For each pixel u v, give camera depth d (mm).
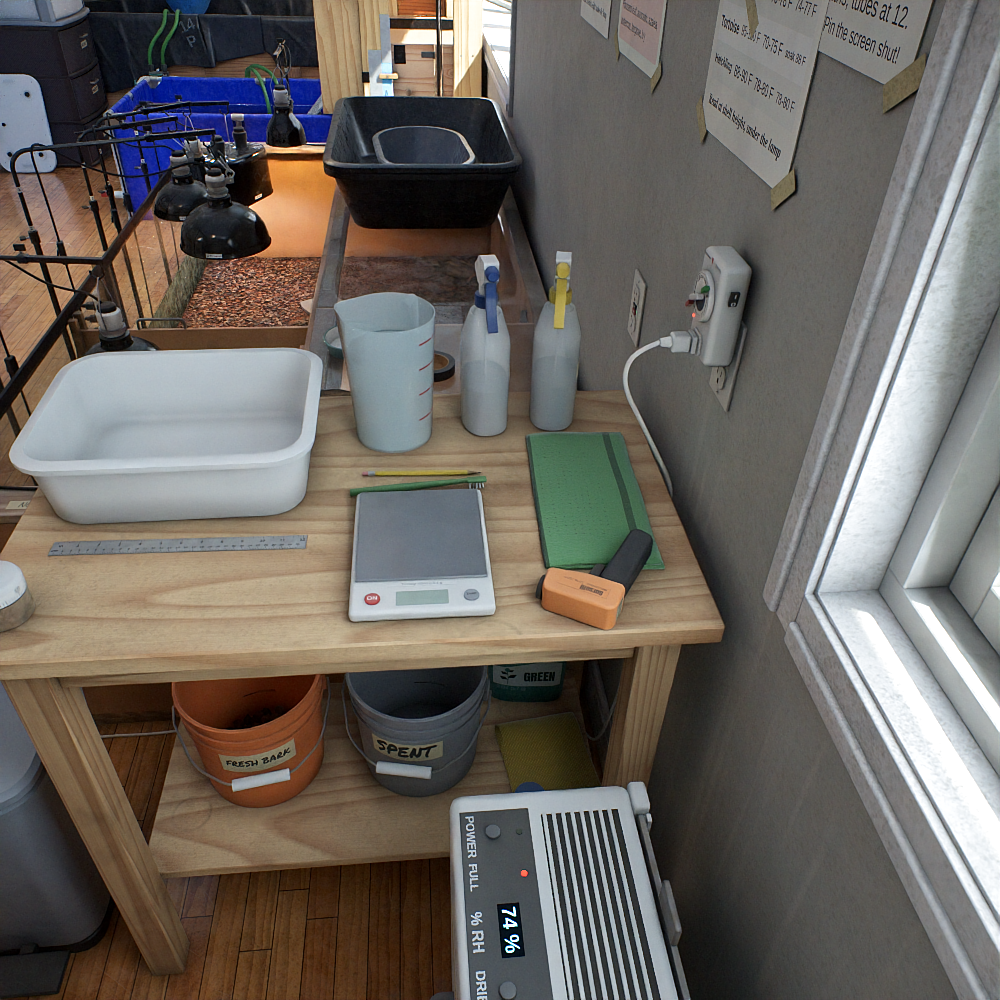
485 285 1143
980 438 666
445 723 1337
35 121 4753
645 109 1341
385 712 1589
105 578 1005
